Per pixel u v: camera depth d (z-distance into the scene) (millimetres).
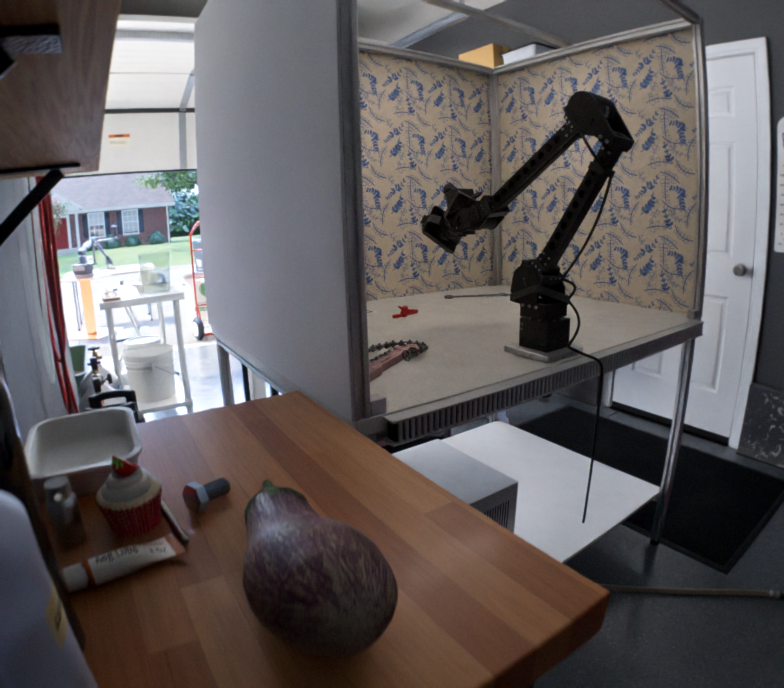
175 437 666
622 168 1612
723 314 2309
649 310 1582
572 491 1685
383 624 257
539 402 3159
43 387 1160
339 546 282
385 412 811
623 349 1136
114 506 420
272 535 310
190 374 3970
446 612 346
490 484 1329
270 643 316
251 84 957
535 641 309
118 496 423
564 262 1908
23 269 1080
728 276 2247
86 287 5463
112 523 429
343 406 794
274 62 842
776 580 1337
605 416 2869
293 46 766
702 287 1428
